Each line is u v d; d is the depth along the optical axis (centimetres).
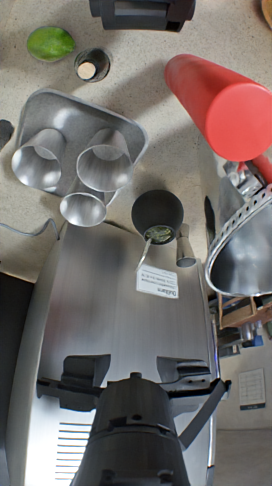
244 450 90.5
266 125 10.5
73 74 25.3
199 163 28.7
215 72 11.3
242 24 17.1
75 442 17.1
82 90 27.0
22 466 12.5
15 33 20.4
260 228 30.4
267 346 200.9
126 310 34.2
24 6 17.5
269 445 79.5
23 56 23.0
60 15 19.0
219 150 12.2
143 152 32.0
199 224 45.6
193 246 51.6
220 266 25.8
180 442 7.0
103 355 20.0
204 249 52.4
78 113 29.6
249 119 10.4
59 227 49.4
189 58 16.5
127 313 33.9
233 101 9.8
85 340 28.1
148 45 21.8
